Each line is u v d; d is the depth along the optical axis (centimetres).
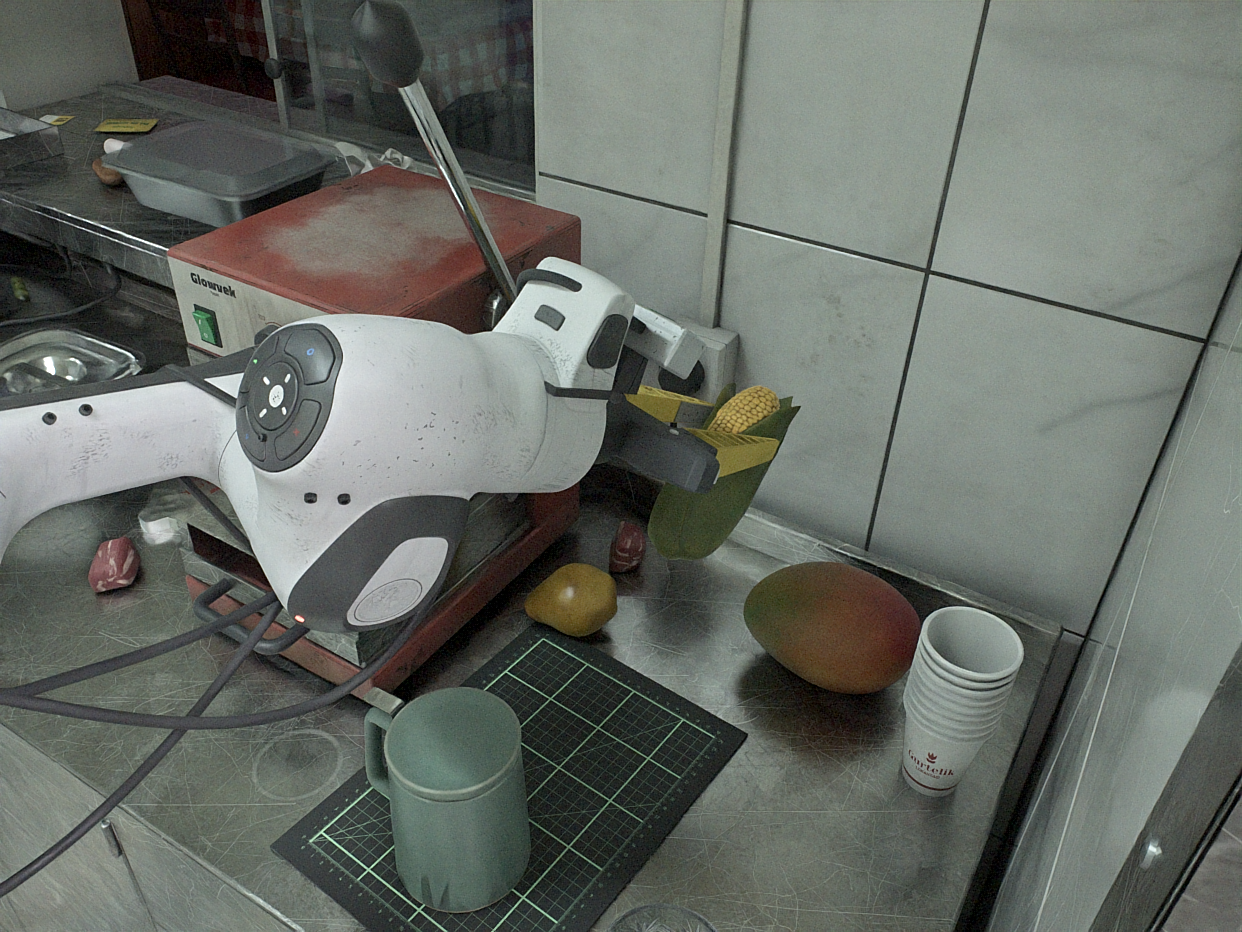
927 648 71.4
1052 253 77.1
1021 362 82.4
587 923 69.0
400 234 80.5
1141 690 31.3
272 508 49.2
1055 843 41.7
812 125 82.1
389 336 47.2
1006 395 84.4
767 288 91.5
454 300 73.7
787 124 83.2
